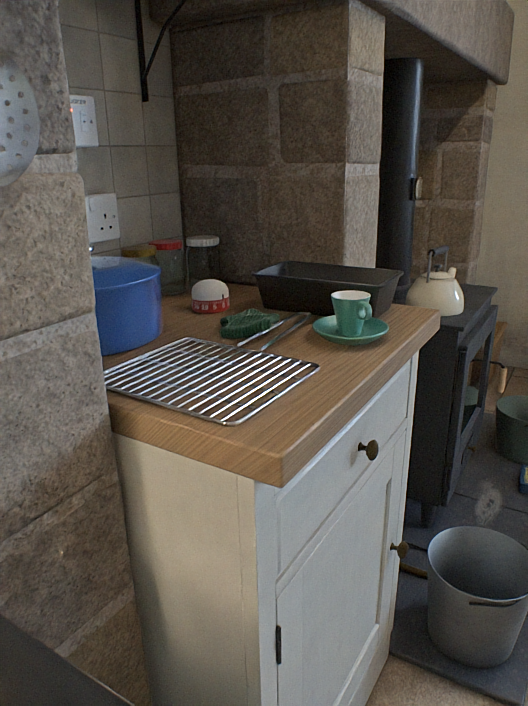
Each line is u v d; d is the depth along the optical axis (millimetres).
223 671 692
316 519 722
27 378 515
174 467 612
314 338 847
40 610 577
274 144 1076
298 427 572
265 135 1076
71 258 532
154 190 1157
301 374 709
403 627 1387
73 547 604
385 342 823
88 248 548
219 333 850
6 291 478
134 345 807
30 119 384
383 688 1245
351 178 1040
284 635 696
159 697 807
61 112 496
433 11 1196
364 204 1111
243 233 1176
